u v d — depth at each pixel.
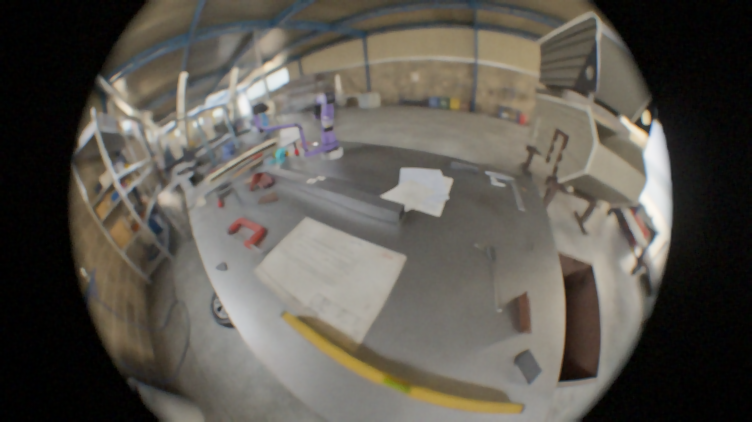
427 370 0.245
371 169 0.928
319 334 0.328
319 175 0.912
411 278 0.432
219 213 0.749
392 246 0.523
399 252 0.503
